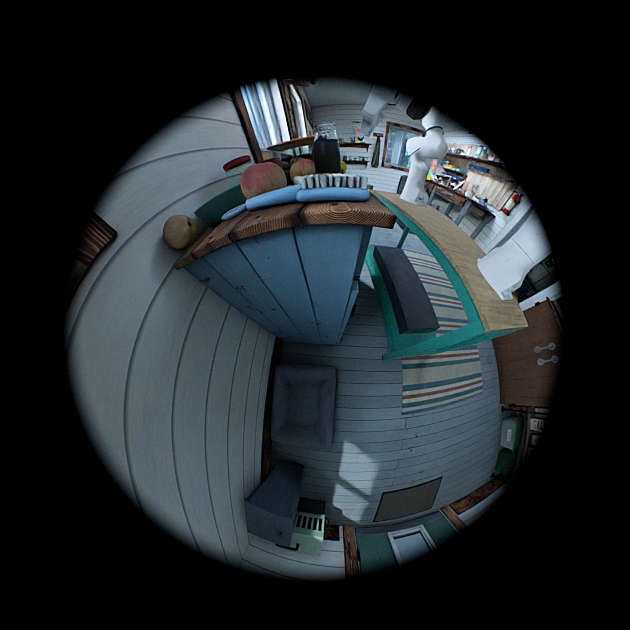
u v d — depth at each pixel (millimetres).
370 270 874
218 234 127
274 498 244
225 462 246
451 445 366
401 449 484
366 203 97
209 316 288
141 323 103
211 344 299
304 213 98
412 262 1029
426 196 307
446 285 867
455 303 779
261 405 581
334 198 95
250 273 218
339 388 727
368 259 919
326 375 646
